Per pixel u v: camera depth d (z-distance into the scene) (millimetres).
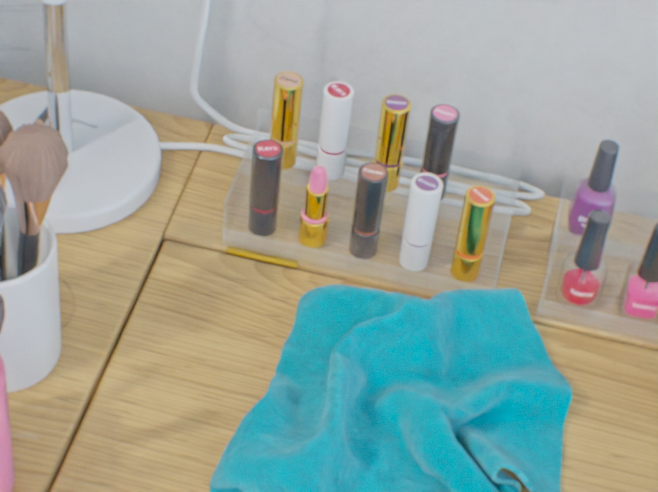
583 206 1014
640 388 981
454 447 894
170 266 1025
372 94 1136
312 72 1135
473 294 996
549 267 1055
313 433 897
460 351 976
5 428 839
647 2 1029
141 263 1025
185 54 1151
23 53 1188
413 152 1165
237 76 1154
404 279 1034
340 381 907
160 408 936
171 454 912
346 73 1128
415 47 1098
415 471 914
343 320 975
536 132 1125
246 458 871
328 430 877
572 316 1023
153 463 906
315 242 1039
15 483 887
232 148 1110
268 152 1001
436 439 897
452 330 980
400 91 1128
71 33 1163
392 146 1022
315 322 975
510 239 1072
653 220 1099
